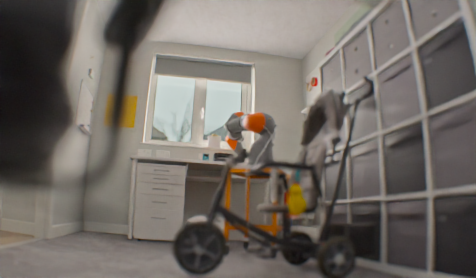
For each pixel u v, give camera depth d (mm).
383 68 1634
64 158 2408
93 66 3052
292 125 3702
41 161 383
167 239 2662
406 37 1447
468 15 1029
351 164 1948
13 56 203
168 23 3237
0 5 551
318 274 1480
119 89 482
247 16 3080
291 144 3649
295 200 1398
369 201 1799
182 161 2811
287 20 3108
